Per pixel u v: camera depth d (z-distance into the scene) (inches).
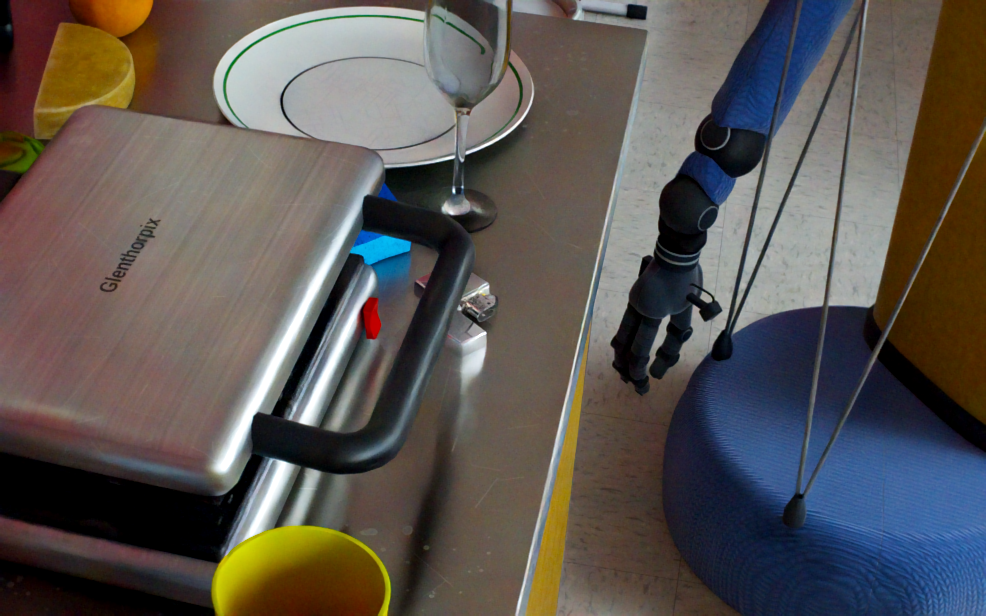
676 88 128.81
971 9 79.05
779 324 94.02
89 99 50.81
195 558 35.14
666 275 87.79
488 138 50.65
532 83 53.14
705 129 84.95
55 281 37.06
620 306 106.43
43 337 35.49
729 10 139.93
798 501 80.69
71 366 34.79
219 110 52.71
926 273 86.90
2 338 35.37
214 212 39.55
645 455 95.49
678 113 125.83
